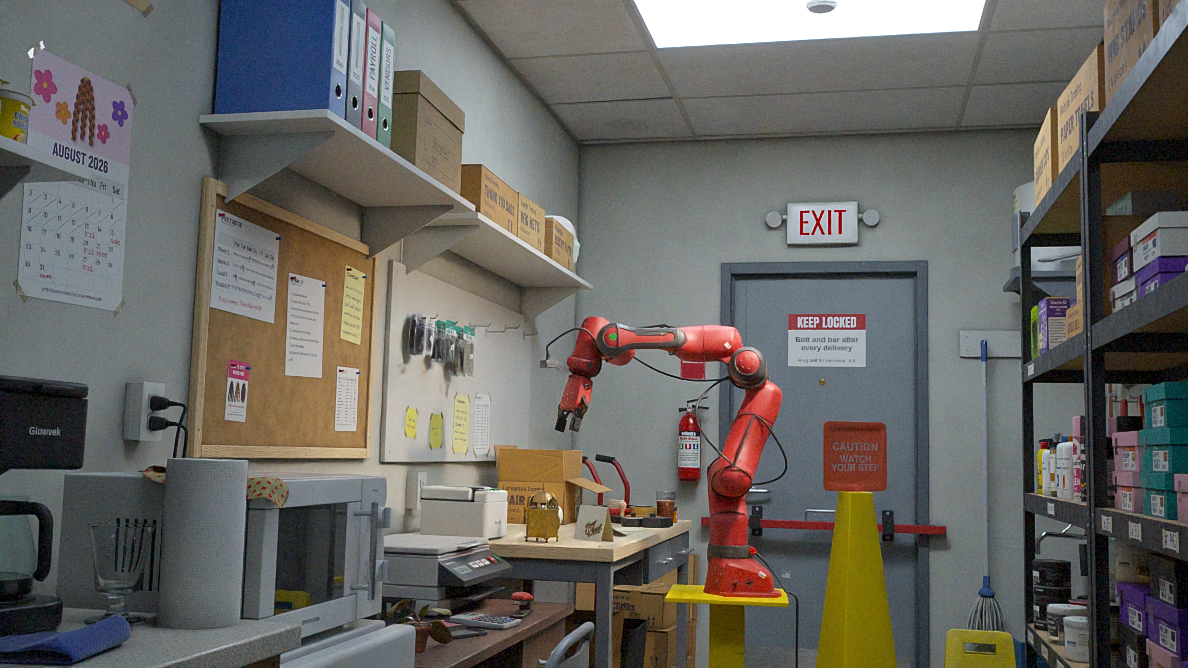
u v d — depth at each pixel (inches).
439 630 95.29
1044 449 152.03
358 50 101.28
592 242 225.73
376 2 132.40
